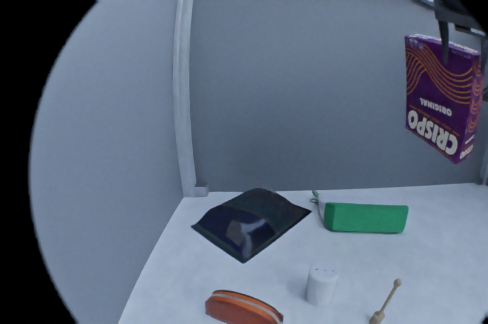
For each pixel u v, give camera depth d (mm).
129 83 334
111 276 263
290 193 731
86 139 230
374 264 418
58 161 170
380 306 314
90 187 242
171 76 540
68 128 186
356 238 506
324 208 558
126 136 348
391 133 696
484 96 259
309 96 639
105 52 235
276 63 596
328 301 327
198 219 574
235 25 542
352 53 593
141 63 365
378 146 710
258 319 267
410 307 296
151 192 460
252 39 564
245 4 517
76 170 209
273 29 556
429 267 381
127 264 322
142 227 404
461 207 605
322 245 488
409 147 719
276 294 358
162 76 482
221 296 286
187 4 466
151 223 448
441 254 412
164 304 307
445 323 238
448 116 302
